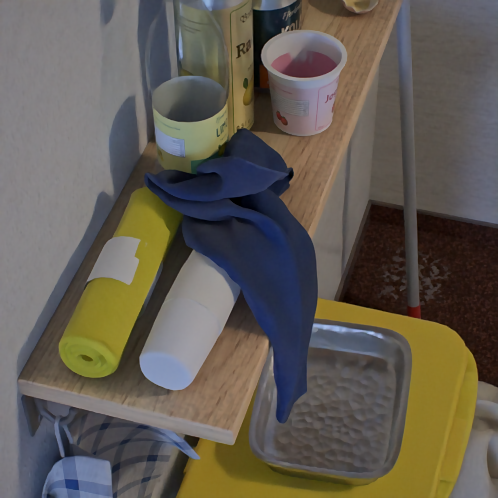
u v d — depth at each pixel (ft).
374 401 4.807
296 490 4.529
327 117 3.592
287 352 3.131
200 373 3.000
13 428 3.045
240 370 3.004
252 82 3.488
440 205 8.569
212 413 2.915
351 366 4.931
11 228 2.783
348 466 4.597
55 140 2.926
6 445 3.024
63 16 2.821
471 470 6.919
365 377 4.890
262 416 4.670
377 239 8.718
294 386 3.195
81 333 2.888
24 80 2.687
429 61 7.728
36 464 3.257
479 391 7.306
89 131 3.131
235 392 2.957
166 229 3.171
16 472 3.127
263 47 3.531
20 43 2.628
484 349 7.997
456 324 8.151
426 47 7.659
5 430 2.997
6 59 2.578
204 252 3.039
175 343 2.873
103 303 2.955
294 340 3.154
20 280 2.895
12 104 2.652
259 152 3.263
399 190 8.584
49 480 3.272
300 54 3.626
